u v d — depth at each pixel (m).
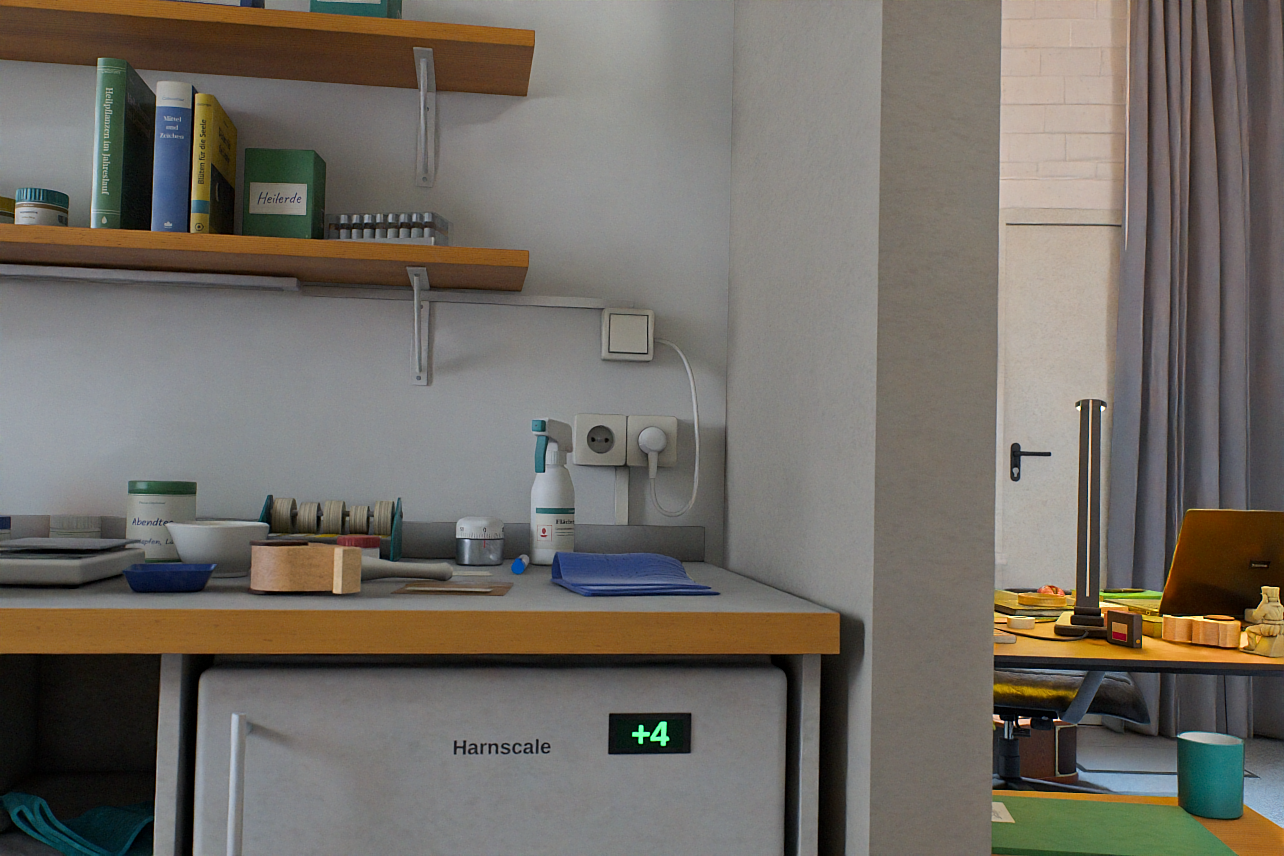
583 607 1.056
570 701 1.068
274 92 1.606
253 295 1.593
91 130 1.568
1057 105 4.997
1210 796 1.476
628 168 1.676
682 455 1.674
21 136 1.555
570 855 1.063
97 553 1.194
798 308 1.324
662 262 1.679
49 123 1.561
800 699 1.106
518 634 1.021
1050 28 5.010
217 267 1.503
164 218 1.416
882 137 1.071
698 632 1.045
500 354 1.640
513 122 1.653
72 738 1.516
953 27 1.085
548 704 1.065
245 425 1.586
